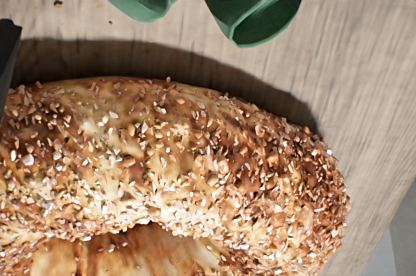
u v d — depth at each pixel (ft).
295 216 1.006
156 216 0.940
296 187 0.999
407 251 6.531
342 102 1.065
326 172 1.034
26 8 0.881
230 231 0.976
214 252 1.123
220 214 0.949
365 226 1.358
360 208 1.305
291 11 0.859
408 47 0.981
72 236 0.960
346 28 0.945
